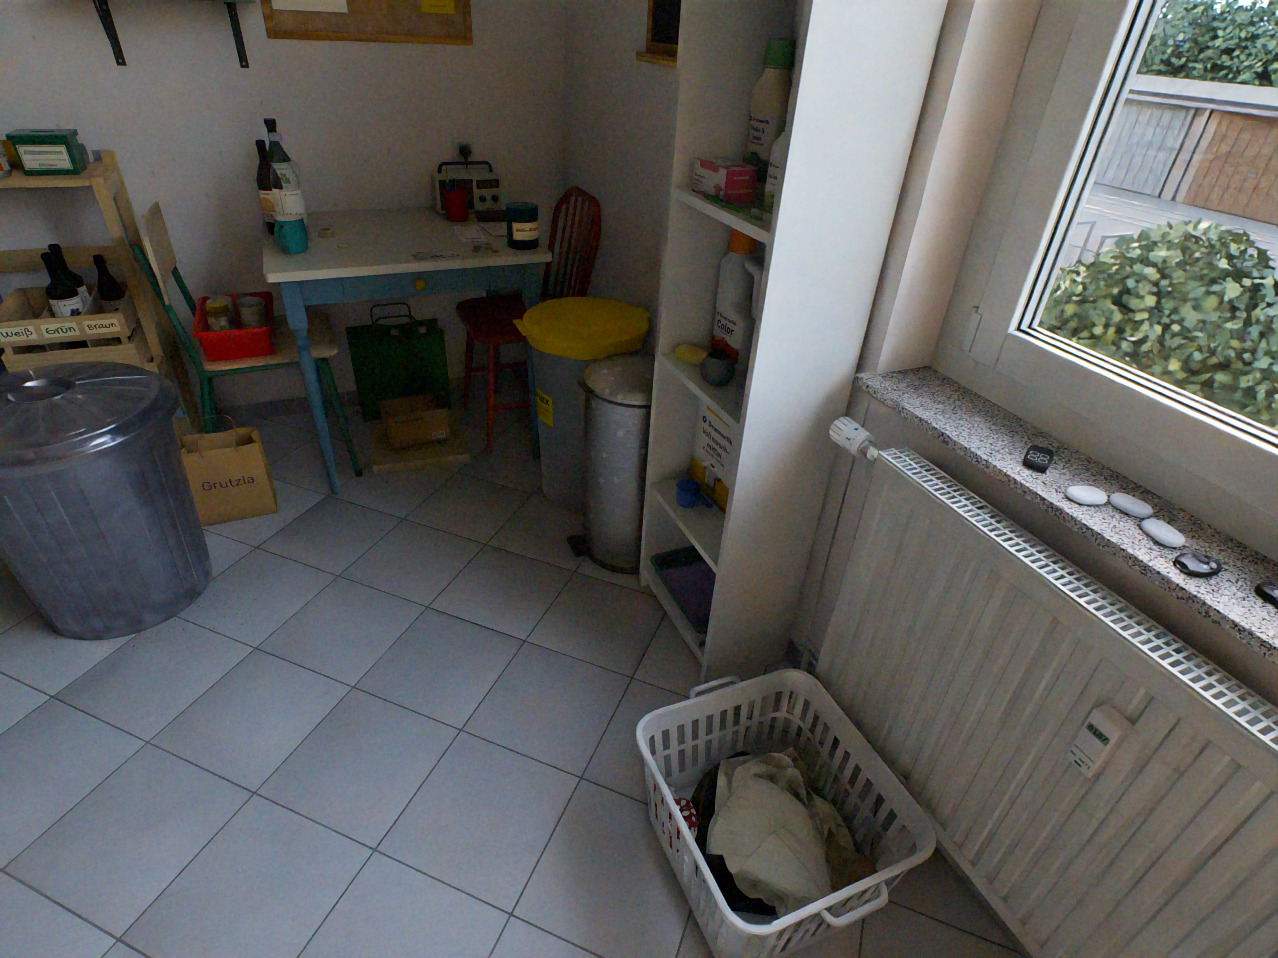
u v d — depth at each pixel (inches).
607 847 54.83
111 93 80.86
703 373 60.81
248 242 94.17
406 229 89.75
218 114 85.71
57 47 77.12
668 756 61.79
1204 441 37.11
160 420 63.68
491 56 93.78
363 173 95.17
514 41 93.90
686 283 61.12
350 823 55.45
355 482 94.22
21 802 55.59
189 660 68.06
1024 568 38.61
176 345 95.71
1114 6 37.23
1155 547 36.30
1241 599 33.22
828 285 48.44
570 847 54.70
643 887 52.46
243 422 105.87
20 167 78.73
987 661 42.29
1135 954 36.76
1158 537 36.50
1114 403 41.08
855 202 45.69
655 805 55.58
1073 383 43.15
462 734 62.65
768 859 48.92
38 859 52.06
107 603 67.06
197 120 85.22
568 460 86.37
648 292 86.54
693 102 53.05
